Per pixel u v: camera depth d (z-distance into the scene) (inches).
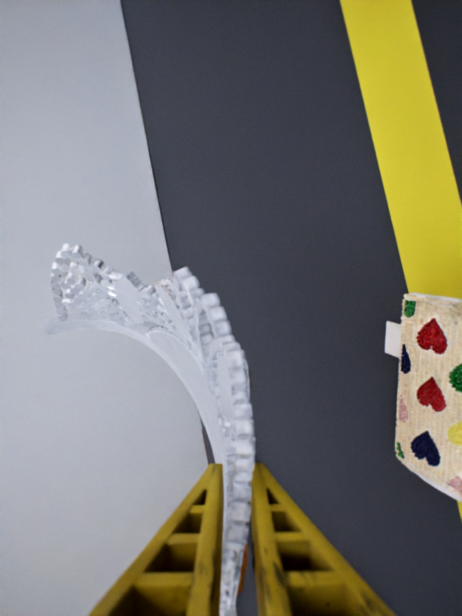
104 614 2.54
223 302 16.66
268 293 14.06
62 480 17.33
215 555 3.22
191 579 2.90
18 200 18.14
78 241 18.90
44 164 18.78
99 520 17.67
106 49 20.70
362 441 11.37
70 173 19.18
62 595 16.76
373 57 9.50
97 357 18.54
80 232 18.99
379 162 9.74
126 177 20.21
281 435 14.52
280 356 13.97
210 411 6.83
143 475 18.63
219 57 14.64
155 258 20.23
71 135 19.43
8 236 17.79
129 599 2.78
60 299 8.15
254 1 12.69
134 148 20.57
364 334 10.81
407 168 9.16
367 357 10.83
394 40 9.01
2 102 18.43
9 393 17.00
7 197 17.98
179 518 3.84
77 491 17.49
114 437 18.37
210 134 15.81
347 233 10.84
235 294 15.83
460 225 8.35
